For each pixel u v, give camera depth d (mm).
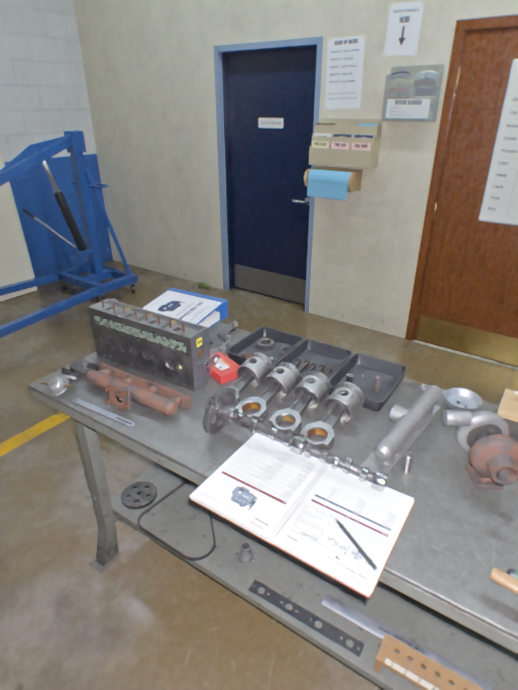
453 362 3338
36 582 1805
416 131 3067
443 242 3233
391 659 1271
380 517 1026
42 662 1546
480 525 1016
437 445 1254
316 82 3328
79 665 1537
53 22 4293
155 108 4296
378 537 978
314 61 3379
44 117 4456
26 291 4551
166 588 1781
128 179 4871
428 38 2831
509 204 2910
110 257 5520
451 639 1378
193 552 1648
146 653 1570
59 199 3981
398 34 2917
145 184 4750
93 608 1711
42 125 4461
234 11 3493
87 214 4227
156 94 4227
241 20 3487
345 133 3263
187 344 1419
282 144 3780
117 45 4279
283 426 1329
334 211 3629
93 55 4501
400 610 1458
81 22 4431
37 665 1537
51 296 4502
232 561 1615
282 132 3740
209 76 3831
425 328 3550
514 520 1028
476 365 3299
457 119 2903
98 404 1429
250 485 1108
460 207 3084
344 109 3288
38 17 4177
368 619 1427
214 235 4459
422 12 2799
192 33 3773
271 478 1129
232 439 1278
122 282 4364
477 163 2929
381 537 978
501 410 1262
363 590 872
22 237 4412
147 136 4485
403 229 3364
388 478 1144
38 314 3665
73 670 1523
